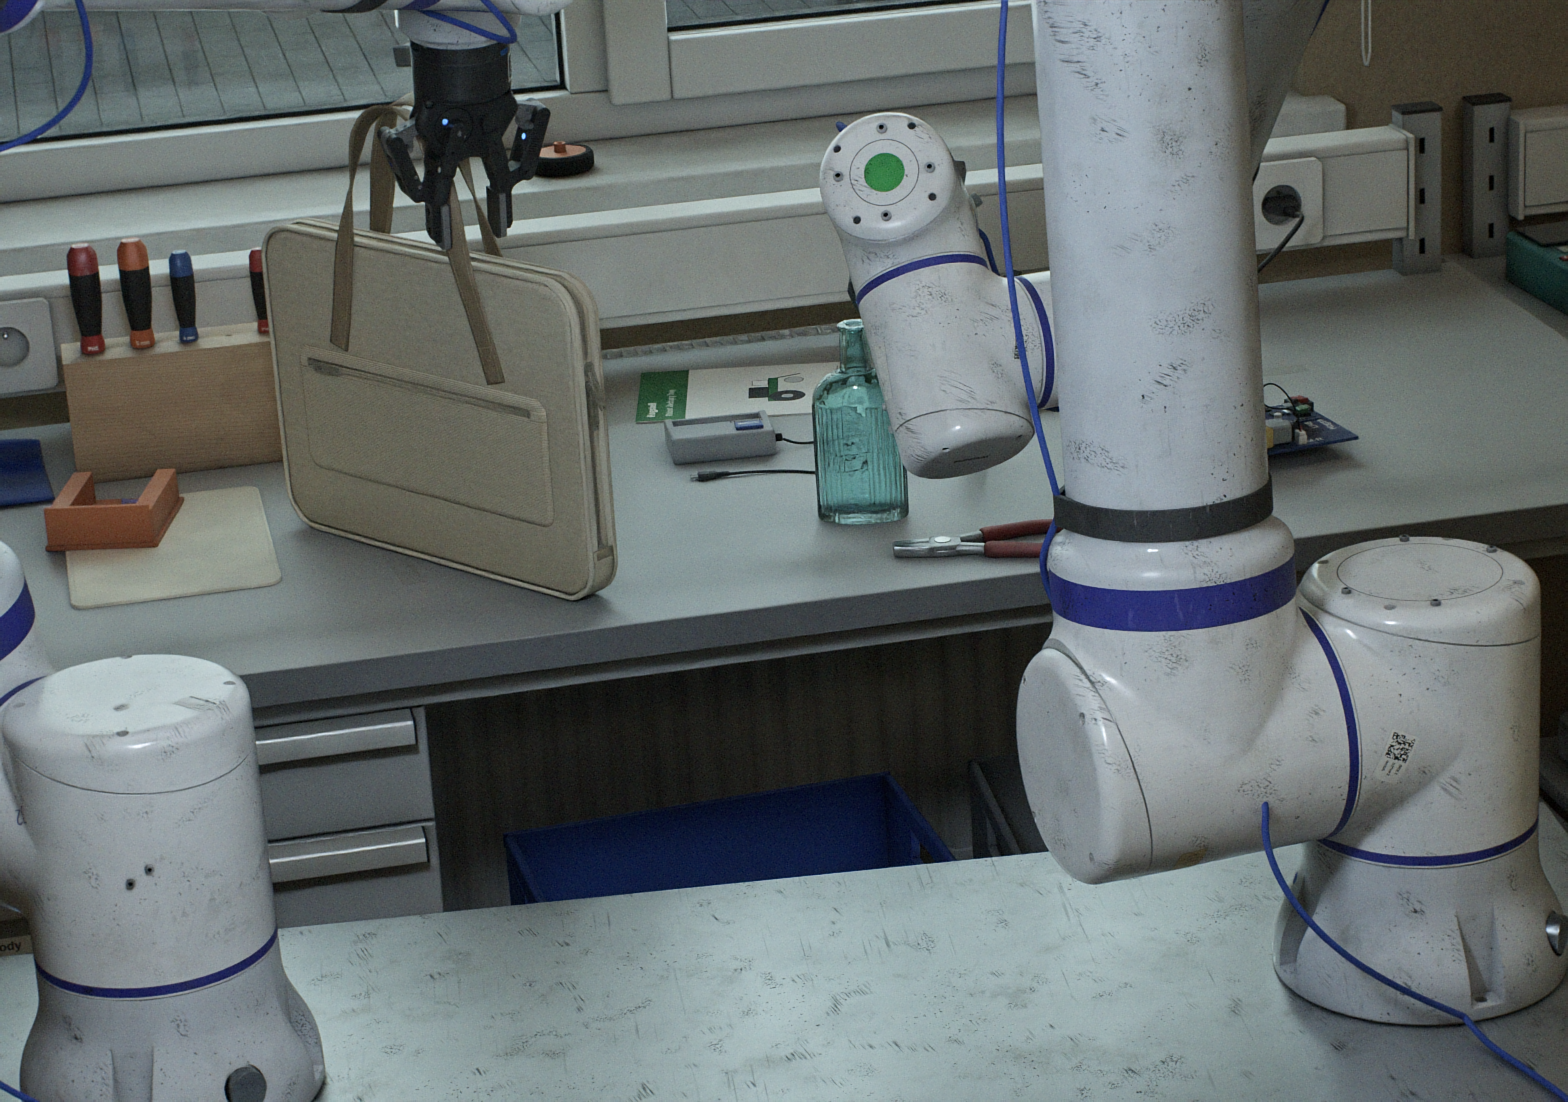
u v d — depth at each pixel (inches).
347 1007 103.25
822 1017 101.15
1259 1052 97.94
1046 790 97.58
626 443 131.54
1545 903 100.22
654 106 149.92
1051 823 97.64
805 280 139.32
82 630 117.15
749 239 138.33
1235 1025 99.42
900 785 152.19
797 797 142.92
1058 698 95.66
